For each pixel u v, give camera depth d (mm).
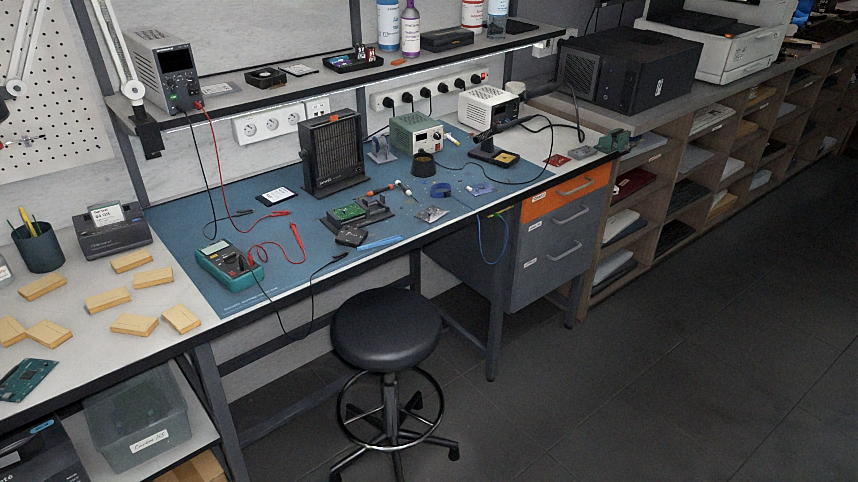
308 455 1956
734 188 3200
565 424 2073
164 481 1514
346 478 1885
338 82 1509
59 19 1277
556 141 1979
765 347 2416
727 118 2578
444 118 2147
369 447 1689
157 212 1553
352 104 1893
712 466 1940
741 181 3156
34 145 1353
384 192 1660
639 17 2721
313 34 1694
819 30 2972
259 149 1749
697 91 2269
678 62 2089
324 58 1618
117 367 1086
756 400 2179
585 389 2211
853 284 2783
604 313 2584
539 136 2014
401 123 1844
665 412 2125
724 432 2055
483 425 2065
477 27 1915
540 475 1901
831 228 3204
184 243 1430
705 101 2222
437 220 1534
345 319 1614
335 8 1702
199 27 1485
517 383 2232
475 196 1638
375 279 2352
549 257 1970
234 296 1260
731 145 2701
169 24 1437
